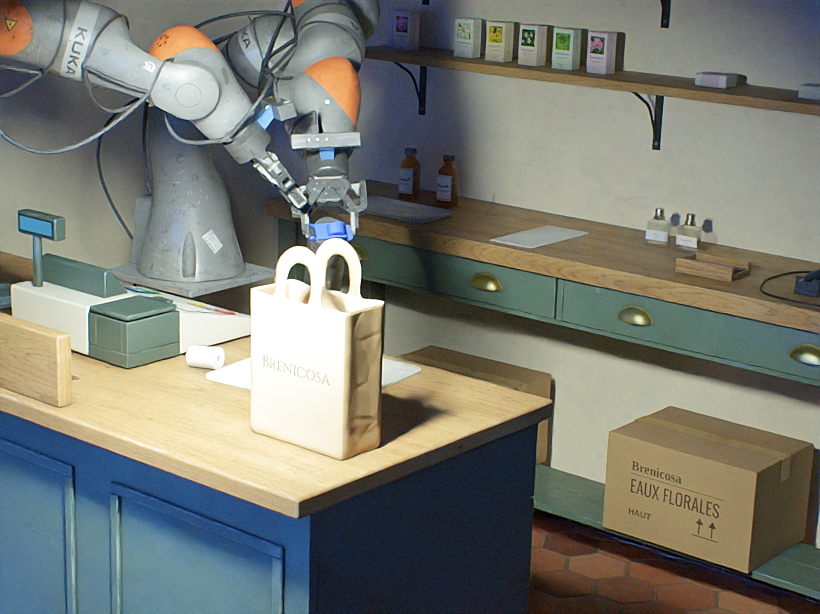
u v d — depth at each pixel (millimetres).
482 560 2845
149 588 2736
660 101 4292
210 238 3561
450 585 2782
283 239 4679
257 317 2614
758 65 4099
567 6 4430
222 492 2500
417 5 4759
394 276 4438
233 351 3112
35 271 3129
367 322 2537
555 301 4114
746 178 4177
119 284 3090
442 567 2754
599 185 4467
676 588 4329
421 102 4800
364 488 2514
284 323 2579
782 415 4233
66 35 2730
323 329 2526
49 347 2744
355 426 2562
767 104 3861
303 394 2579
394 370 3013
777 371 3748
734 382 4306
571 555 4518
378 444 2614
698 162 4258
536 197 4609
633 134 4369
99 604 2834
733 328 3795
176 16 4804
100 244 4742
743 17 4102
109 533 2780
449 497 2731
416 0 4758
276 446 2610
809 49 4004
